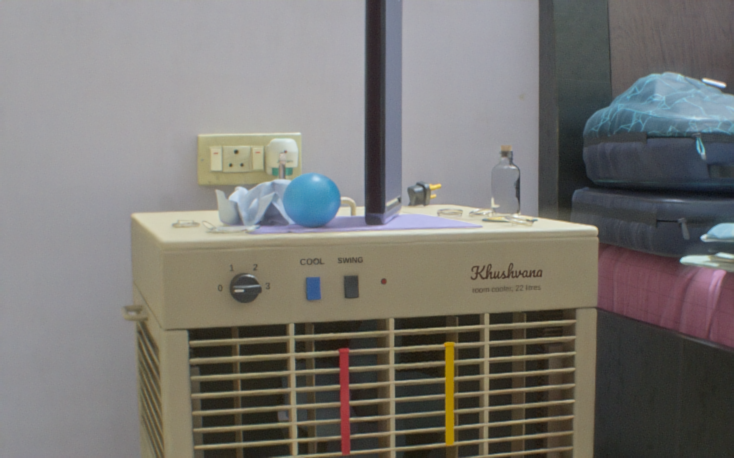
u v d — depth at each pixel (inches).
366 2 52.63
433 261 52.86
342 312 51.63
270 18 73.97
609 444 72.48
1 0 67.48
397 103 59.42
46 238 70.52
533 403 55.58
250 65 73.91
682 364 63.64
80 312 71.88
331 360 60.29
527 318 58.33
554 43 77.63
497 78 80.09
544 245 54.72
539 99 80.42
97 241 71.75
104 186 71.49
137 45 71.09
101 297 72.27
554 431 58.20
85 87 70.24
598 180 74.55
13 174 69.25
